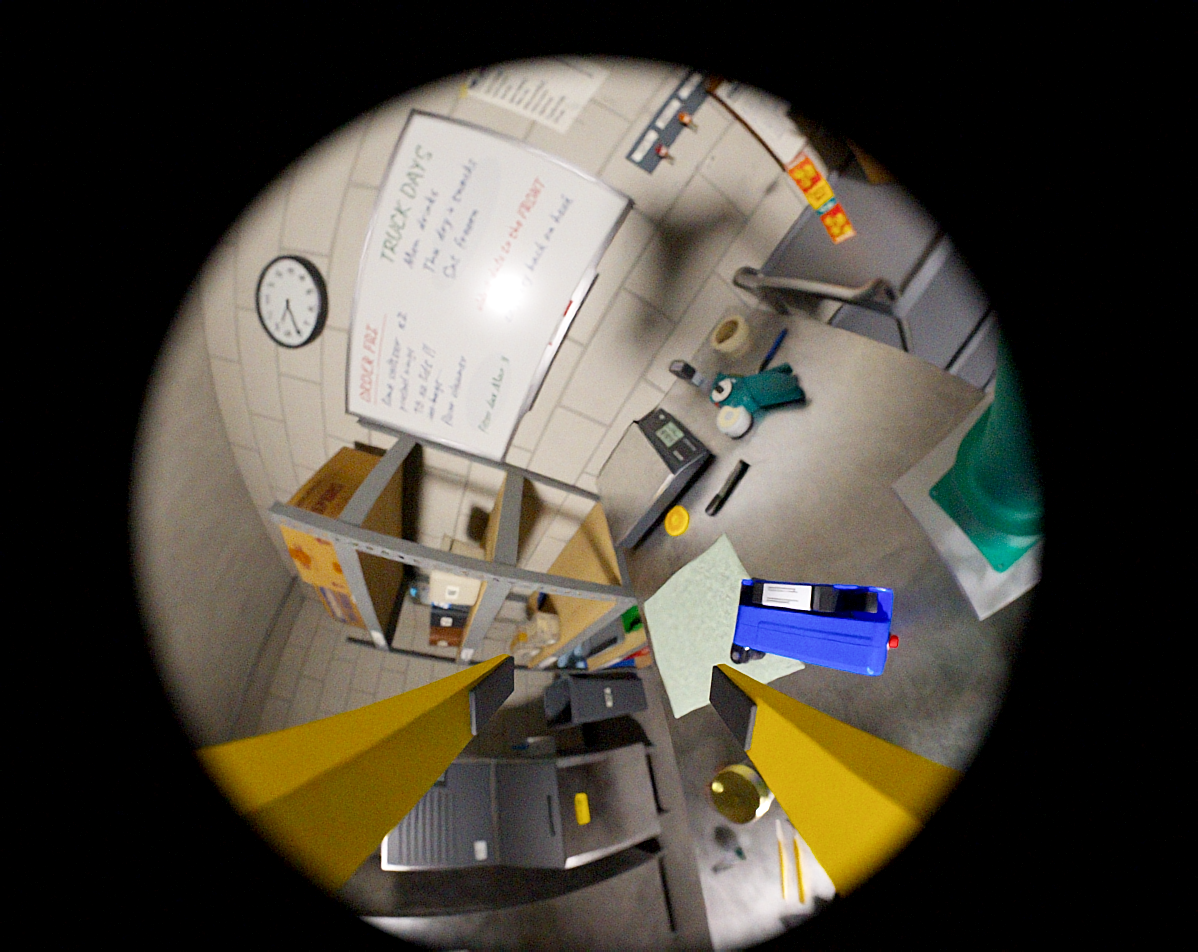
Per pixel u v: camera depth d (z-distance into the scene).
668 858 0.826
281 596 1.097
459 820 0.721
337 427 0.679
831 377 0.318
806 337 0.364
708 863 0.219
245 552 0.755
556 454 0.916
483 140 0.242
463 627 0.957
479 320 0.562
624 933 0.406
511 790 0.891
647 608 0.612
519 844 0.695
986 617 0.092
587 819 0.831
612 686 1.497
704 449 0.543
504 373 0.679
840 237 0.273
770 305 0.584
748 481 0.454
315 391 0.573
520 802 0.847
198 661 0.393
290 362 0.482
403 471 0.838
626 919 0.470
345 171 0.198
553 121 0.233
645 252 0.492
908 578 0.186
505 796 0.870
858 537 0.257
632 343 0.672
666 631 0.536
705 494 0.549
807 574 0.314
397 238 0.363
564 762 1.019
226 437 0.529
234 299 0.272
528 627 1.129
